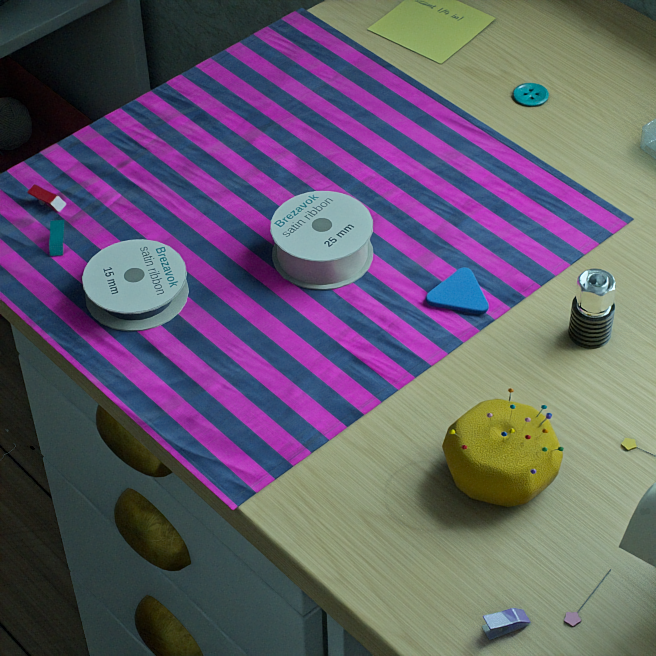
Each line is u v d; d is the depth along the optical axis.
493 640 0.923
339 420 1.037
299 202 1.138
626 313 1.099
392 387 1.055
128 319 1.099
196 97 1.268
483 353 1.076
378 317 1.099
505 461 0.965
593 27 1.323
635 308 1.102
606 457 1.013
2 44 1.875
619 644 0.920
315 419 1.038
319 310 1.105
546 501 0.991
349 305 1.107
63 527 1.421
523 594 0.944
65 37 2.157
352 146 1.223
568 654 0.916
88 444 1.248
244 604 1.166
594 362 1.069
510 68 1.287
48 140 2.274
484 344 1.082
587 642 0.921
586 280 1.049
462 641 0.923
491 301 1.107
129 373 1.068
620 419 1.035
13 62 2.263
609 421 1.034
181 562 1.200
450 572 0.956
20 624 1.806
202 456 1.019
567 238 1.149
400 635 0.927
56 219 1.173
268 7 1.820
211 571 1.183
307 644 1.118
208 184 1.196
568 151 1.216
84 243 1.155
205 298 1.115
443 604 0.941
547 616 0.934
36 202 1.187
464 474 0.972
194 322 1.099
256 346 1.083
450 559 0.963
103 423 1.136
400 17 1.336
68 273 1.135
